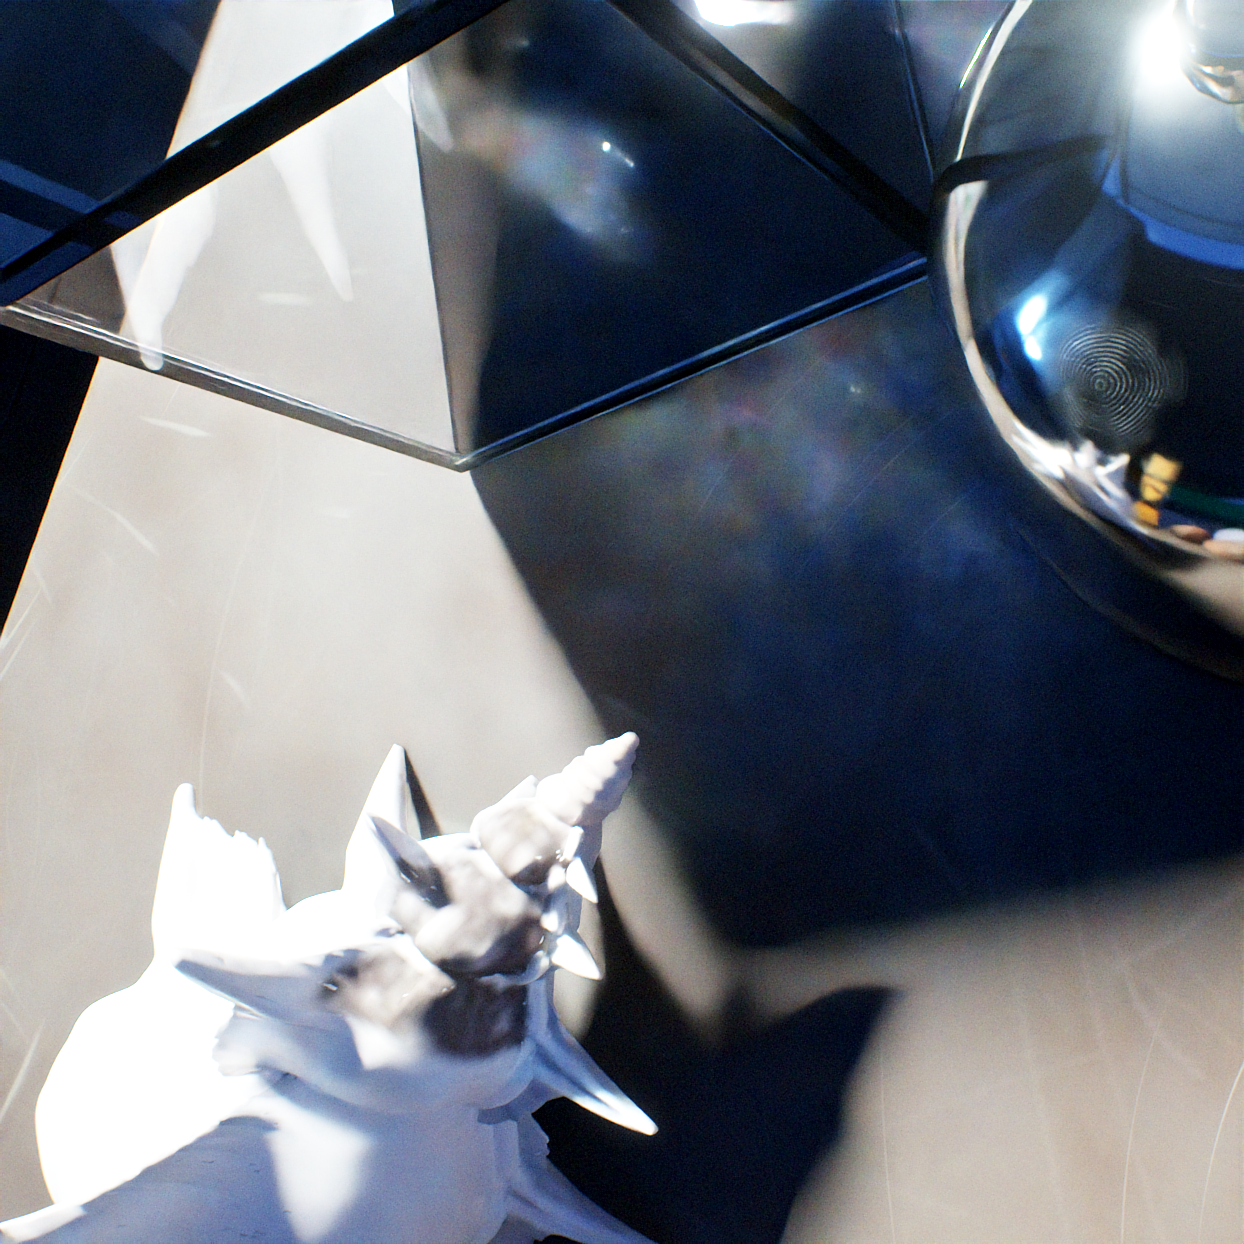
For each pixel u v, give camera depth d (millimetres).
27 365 1567
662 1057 189
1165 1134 155
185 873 216
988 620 174
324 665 231
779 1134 179
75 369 1515
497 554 215
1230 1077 153
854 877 178
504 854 163
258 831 234
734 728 190
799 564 188
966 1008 169
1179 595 133
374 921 167
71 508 271
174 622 251
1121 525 131
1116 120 121
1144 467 125
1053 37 130
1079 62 126
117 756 254
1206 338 118
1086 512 133
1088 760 165
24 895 263
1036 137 129
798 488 190
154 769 249
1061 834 166
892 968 174
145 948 244
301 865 228
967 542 176
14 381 1570
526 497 214
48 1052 254
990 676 173
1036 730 169
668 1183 186
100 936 250
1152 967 158
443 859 166
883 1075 173
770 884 184
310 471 238
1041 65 130
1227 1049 153
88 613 264
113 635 259
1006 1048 166
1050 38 131
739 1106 182
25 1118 255
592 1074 170
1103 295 123
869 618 182
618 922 195
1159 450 124
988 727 172
